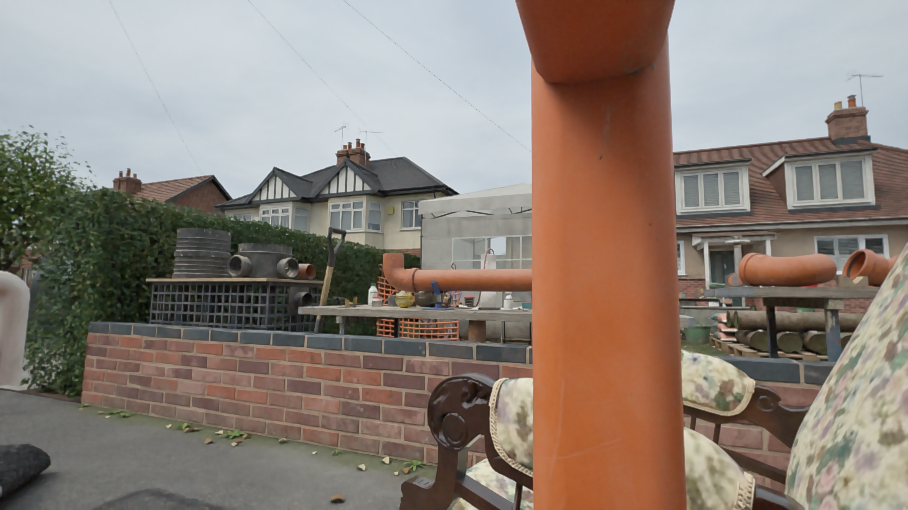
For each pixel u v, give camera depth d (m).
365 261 5.708
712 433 1.391
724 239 12.262
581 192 0.123
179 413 2.302
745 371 1.373
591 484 0.114
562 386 0.120
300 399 2.014
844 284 1.419
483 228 6.654
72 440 1.984
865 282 1.442
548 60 0.116
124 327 2.541
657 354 0.113
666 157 0.119
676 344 0.115
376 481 1.591
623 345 0.115
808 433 0.603
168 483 1.553
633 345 0.114
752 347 4.763
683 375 0.898
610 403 0.114
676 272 0.120
